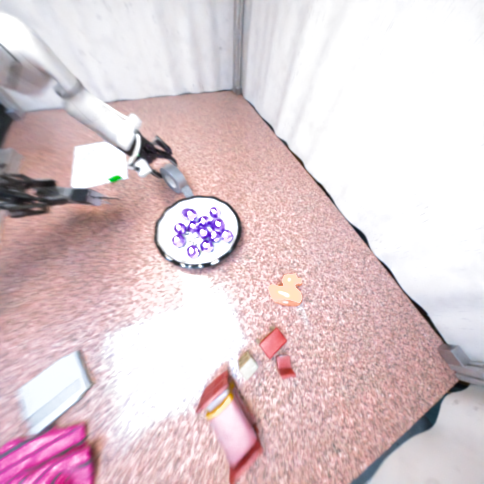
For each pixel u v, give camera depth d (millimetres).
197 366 373
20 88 256
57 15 608
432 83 324
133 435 311
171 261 437
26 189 363
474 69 272
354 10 394
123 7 654
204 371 370
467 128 297
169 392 347
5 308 390
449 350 404
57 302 407
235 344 400
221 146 765
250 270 493
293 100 680
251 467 305
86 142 706
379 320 454
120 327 395
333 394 368
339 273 512
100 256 473
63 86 279
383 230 520
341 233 585
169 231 520
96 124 344
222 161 714
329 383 378
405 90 364
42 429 293
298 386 371
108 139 378
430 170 367
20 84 256
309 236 568
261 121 903
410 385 387
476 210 318
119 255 480
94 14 638
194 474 294
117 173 632
